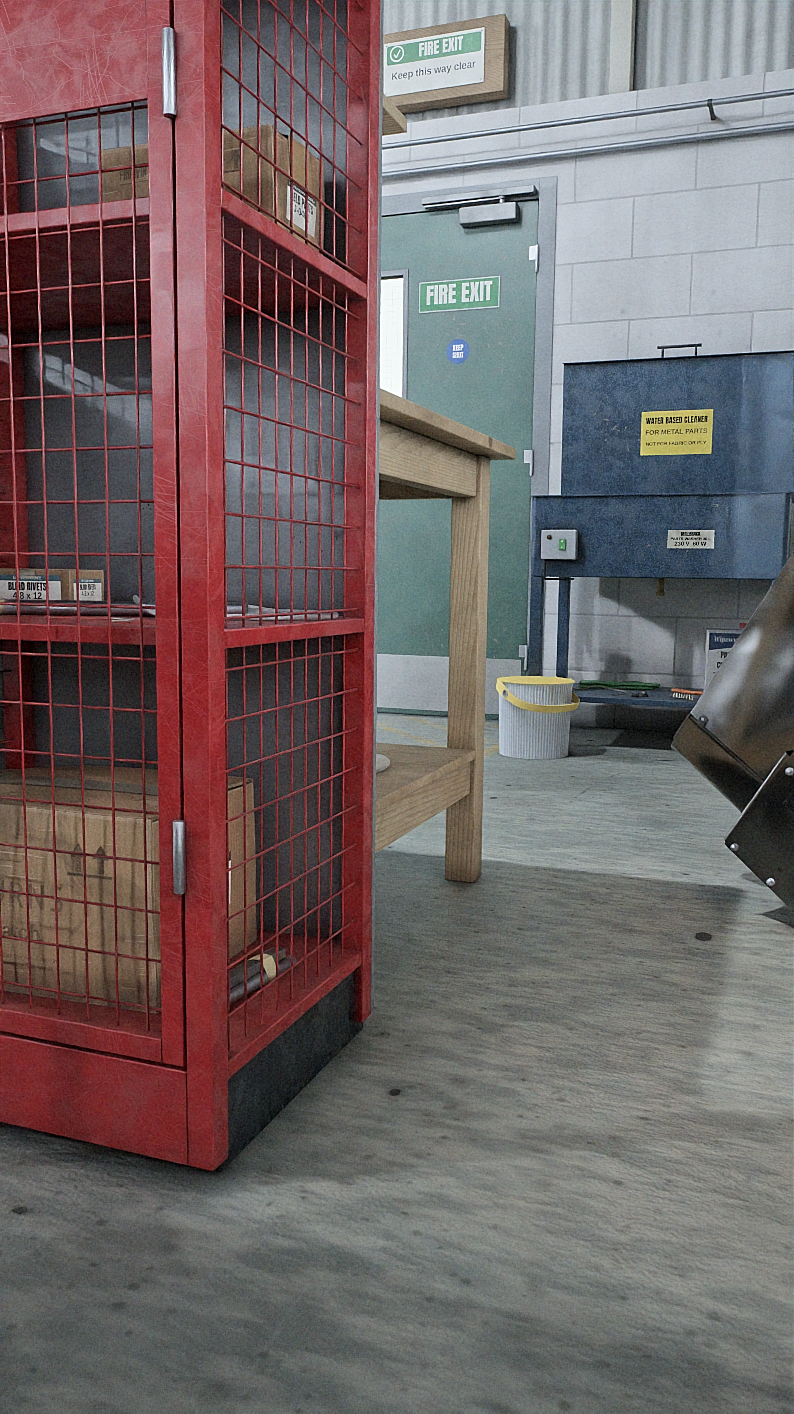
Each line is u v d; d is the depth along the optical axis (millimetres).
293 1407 785
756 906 1995
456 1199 1048
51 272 1193
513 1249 972
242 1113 1125
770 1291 919
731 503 3507
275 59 1066
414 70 4297
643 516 3610
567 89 4198
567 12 4163
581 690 3963
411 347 4416
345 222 1255
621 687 4013
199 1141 1056
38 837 1212
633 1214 1027
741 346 3973
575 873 2200
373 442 1332
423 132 4297
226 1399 791
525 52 4229
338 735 1307
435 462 1798
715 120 3918
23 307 1355
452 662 2081
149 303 1326
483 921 1888
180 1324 869
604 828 2595
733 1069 1333
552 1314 887
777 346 3930
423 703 4570
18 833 1220
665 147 3988
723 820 2697
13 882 1226
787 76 3820
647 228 4042
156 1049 1061
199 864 1020
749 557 3507
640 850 2392
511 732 3583
